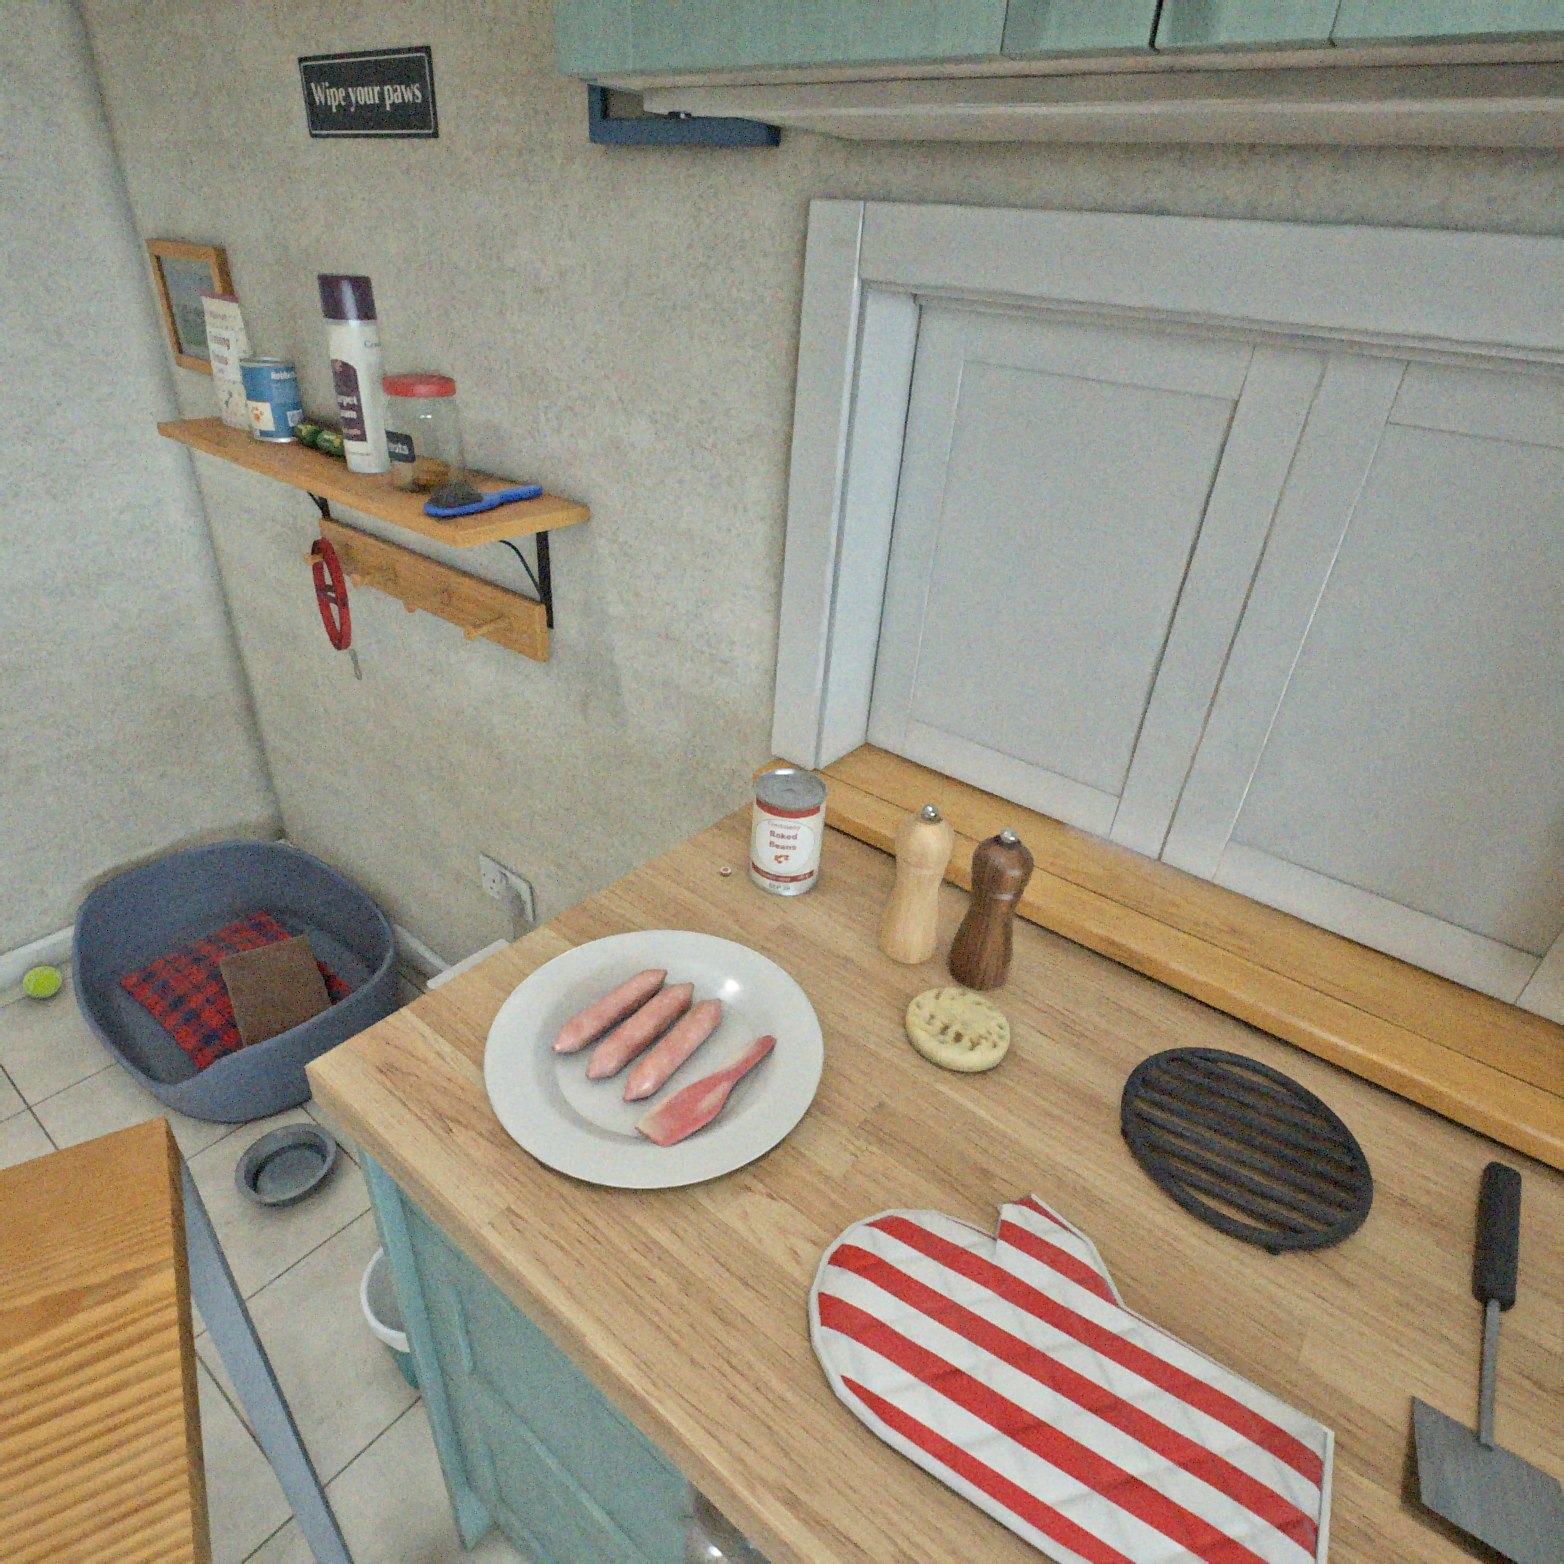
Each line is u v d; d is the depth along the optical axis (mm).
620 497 1149
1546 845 761
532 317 1128
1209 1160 677
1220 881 946
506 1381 861
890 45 455
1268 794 887
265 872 2170
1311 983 832
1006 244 745
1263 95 412
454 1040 750
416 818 1847
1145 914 906
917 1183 664
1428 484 722
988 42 428
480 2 1000
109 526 1820
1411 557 746
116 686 1933
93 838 2005
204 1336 1386
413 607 1391
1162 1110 737
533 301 1117
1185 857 961
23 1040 1843
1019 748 1039
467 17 1019
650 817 1357
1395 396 713
